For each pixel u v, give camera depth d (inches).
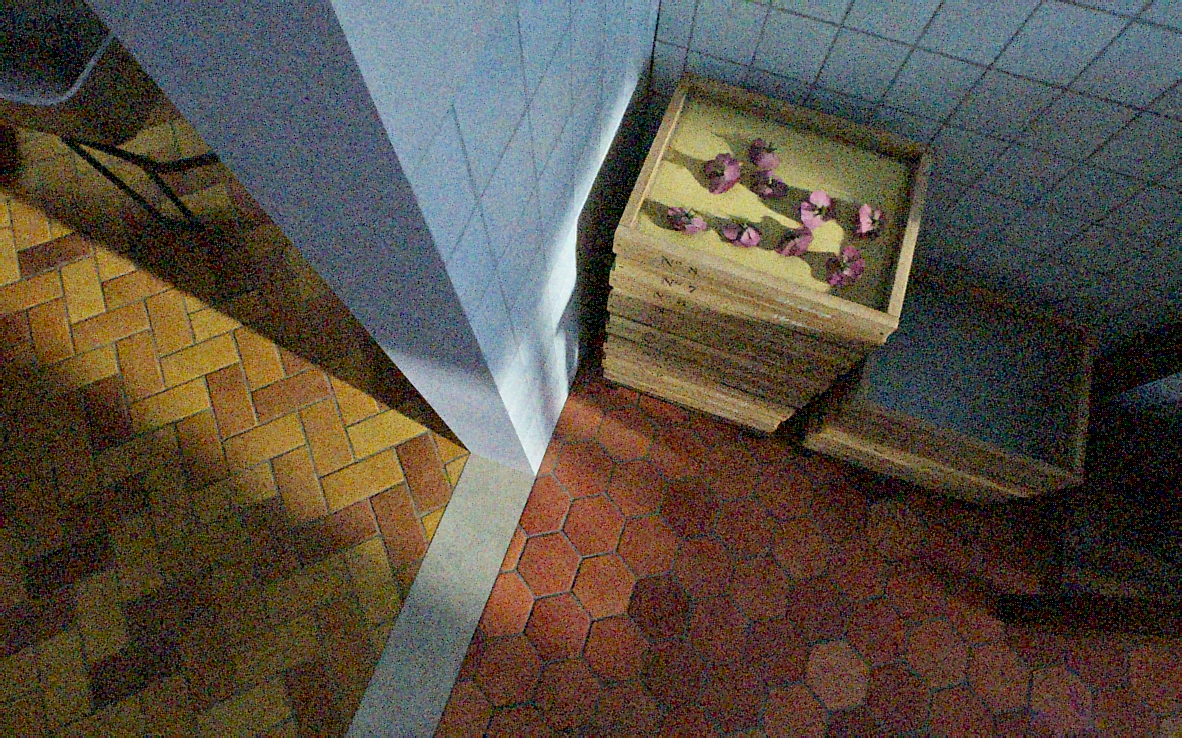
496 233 26.00
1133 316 55.52
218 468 64.84
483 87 19.84
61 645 58.59
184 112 18.07
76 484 63.90
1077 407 51.86
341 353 69.70
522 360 39.65
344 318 71.22
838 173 43.35
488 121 21.17
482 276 26.16
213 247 74.06
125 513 62.99
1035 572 63.16
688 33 44.98
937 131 45.21
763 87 46.98
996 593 62.41
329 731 56.65
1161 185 42.86
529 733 56.99
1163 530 56.13
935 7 37.32
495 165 23.23
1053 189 46.21
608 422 67.63
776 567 62.71
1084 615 51.45
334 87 14.33
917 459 56.68
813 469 66.36
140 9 14.20
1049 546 58.54
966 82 40.96
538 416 53.53
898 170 43.57
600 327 71.62
